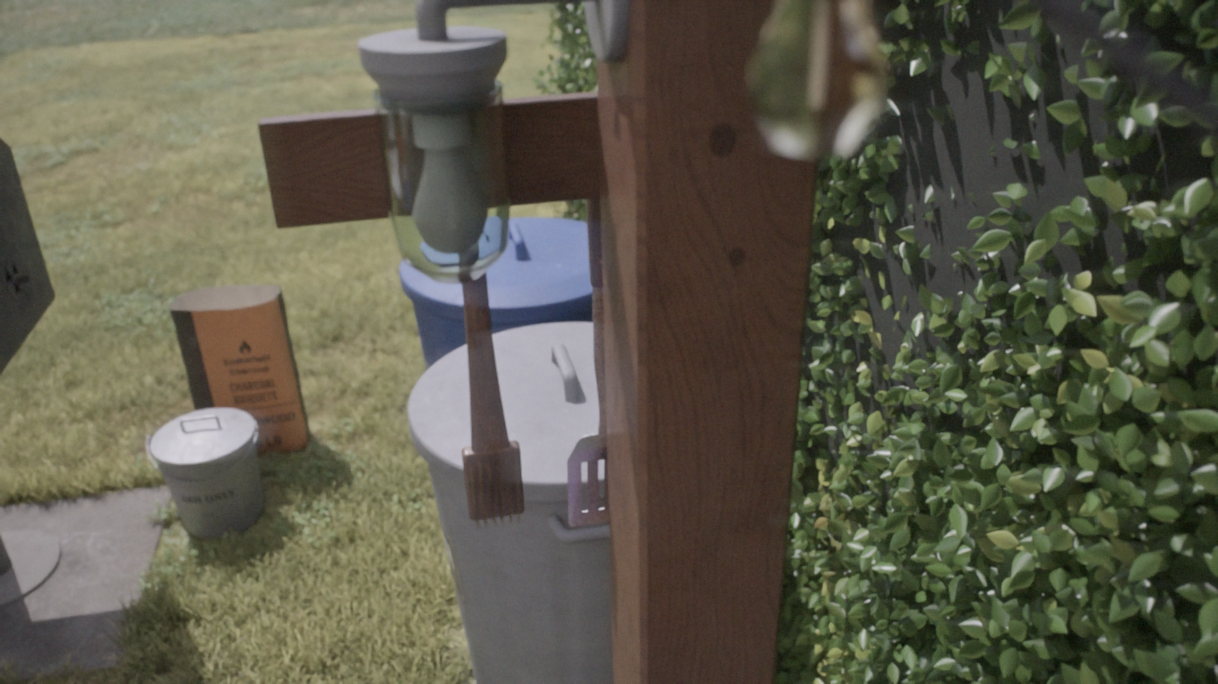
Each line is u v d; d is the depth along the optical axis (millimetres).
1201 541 773
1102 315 901
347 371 3159
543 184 799
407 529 2424
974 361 1113
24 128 6329
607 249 805
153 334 3456
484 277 882
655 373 742
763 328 745
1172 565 805
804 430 1666
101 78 7748
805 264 727
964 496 1045
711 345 742
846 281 1452
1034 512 991
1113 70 829
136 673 2010
